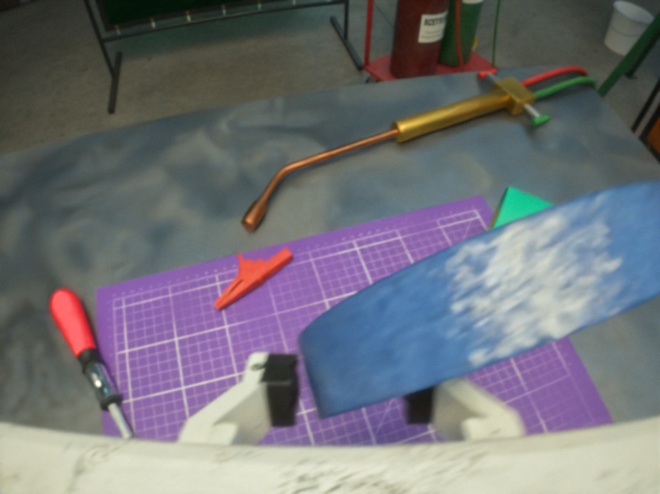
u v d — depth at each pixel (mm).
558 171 542
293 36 2372
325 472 82
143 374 390
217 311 428
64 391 380
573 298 75
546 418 361
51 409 369
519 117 605
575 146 572
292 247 472
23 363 394
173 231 488
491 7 2643
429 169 542
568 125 598
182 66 2216
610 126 601
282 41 2341
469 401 108
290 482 81
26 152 573
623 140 583
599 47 2414
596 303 73
